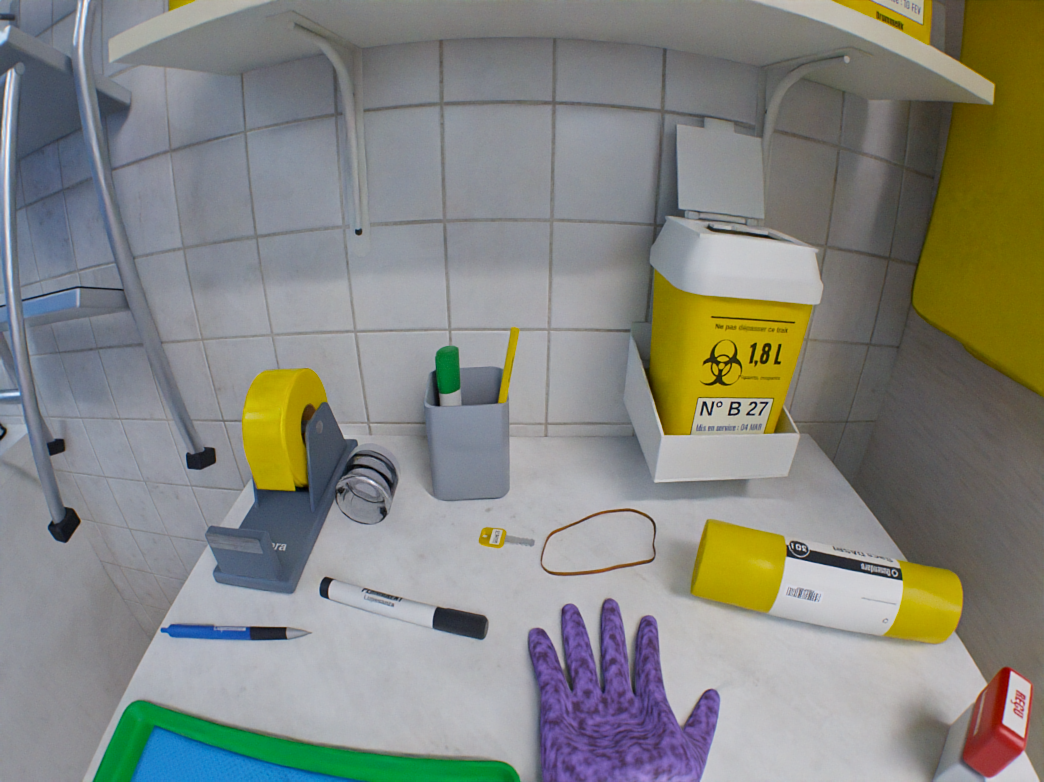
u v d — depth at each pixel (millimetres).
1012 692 153
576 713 261
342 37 312
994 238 247
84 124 282
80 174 379
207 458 538
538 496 461
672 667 297
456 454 426
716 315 346
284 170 409
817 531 403
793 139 396
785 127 390
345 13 254
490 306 482
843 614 280
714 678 285
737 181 388
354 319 487
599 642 319
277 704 260
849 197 418
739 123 393
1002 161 224
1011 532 301
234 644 295
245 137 391
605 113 394
